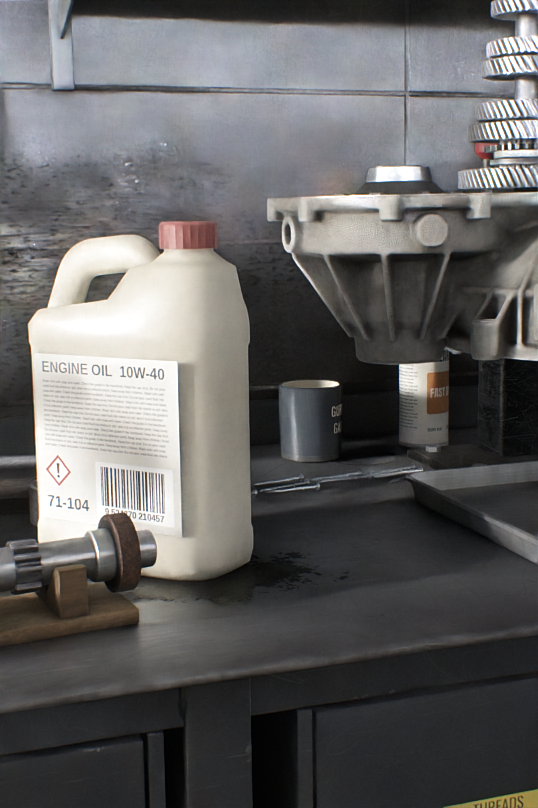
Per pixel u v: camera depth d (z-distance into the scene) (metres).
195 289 0.963
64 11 1.387
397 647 0.846
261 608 0.933
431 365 1.525
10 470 1.447
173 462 0.977
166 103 1.495
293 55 1.540
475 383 1.698
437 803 0.913
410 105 1.603
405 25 1.584
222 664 0.819
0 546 1.117
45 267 1.476
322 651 0.840
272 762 0.928
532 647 0.923
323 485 1.345
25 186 1.454
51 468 1.043
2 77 1.427
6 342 1.474
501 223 1.116
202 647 0.851
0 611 0.899
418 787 0.905
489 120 1.189
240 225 1.550
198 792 0.843
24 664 0.824
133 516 1.006
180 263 0.972
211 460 0.983
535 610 0.919
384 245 1.079
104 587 0.953
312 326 1.604
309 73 1.551
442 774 0.910
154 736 0.828
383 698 0.891
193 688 0.830
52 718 0.804
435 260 1.107
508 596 0.953
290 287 1.585
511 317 1.083
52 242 1.474
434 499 1.205
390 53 1.583
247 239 1.556
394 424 1.639
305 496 1.294
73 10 1.442
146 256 1.012
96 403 1.008
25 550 0.885
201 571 0.993
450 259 1.133
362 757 0.885
